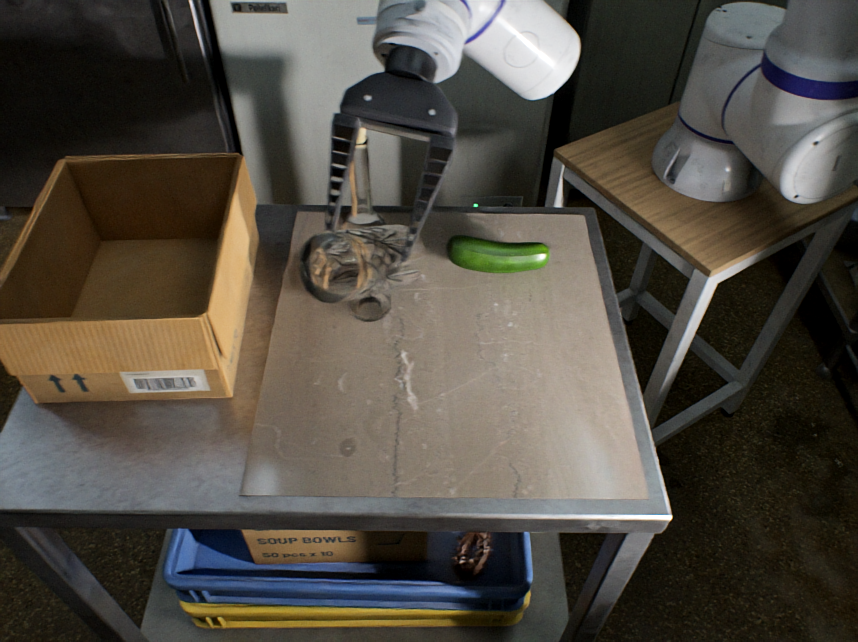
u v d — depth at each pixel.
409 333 0.938
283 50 1.812
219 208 1.018
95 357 0.785
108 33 1.751
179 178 0.976
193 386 0.847
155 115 1.922
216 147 1.997
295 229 1.080
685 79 2.028
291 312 0.962
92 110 1.912
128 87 1.860
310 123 1.971
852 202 1.269
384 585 1.111
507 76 0.837
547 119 1.962
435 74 0.725
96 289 0.983
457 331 0.941
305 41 1.794
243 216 0.932
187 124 1.942
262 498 0.774
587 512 0.766
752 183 1.251
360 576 1.206
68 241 0.949
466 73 1.856
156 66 1.815
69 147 2.000
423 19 0.690
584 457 0.811
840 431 1.763
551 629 1.241
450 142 0.699
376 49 0.728
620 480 0.791
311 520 0.771
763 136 1.024
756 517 1.604
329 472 0.795
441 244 1.058
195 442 0.822
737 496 1.639
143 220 1.028
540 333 0.939
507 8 0.766
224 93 1.959
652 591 1.487
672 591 1.488
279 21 1.756
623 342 0.931
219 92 1.926
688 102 1.196
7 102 1.895
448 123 0.699
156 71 1.826
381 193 2.151
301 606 1.177
